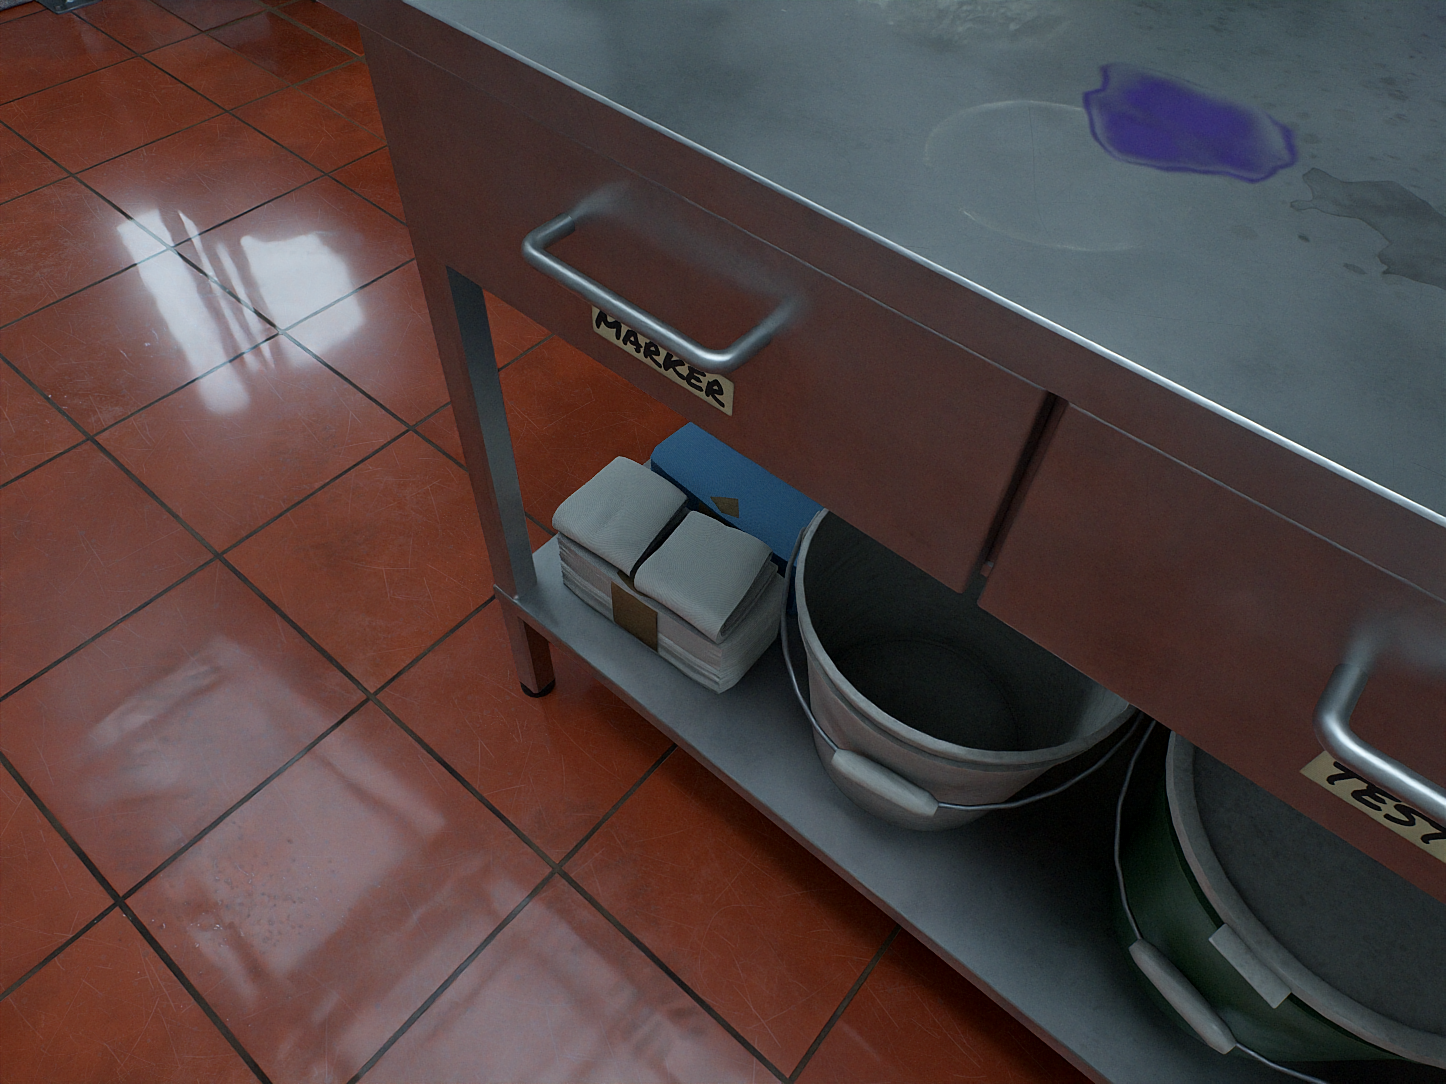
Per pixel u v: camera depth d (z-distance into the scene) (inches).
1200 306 14.90
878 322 17.13
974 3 20.98
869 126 17.69
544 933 41.21
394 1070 37.86
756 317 19.17
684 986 40.19
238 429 58.01
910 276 15.64
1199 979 28.54
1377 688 14.96
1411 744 15.17
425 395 60.50
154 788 44.31
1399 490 12.72
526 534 38.87
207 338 62.72
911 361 17.17
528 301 24.49
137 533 53.00
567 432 59.13
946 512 18.97
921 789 30.41
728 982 40.36
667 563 36.82
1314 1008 23.68
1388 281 15.49
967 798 31.60
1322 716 14.50
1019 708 38.09
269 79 82.63
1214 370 14.01
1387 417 13.56
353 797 44.47
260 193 72.62
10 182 71.93
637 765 46.06
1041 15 20.77
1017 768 28.23
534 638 44.21
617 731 47.09
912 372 17.32
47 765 44.75
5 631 48.92
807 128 17.55
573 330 23.92
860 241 15.88
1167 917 28.88
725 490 40.88
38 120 77.09
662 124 17.40
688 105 17.85
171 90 80.79
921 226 15.86
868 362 17.89
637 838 43.90
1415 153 17.96
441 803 44.48
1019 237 15.79
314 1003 39.17
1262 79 19.45
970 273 15.15
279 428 58.22
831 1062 38.73
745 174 16.67
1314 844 26.18
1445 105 19.12
